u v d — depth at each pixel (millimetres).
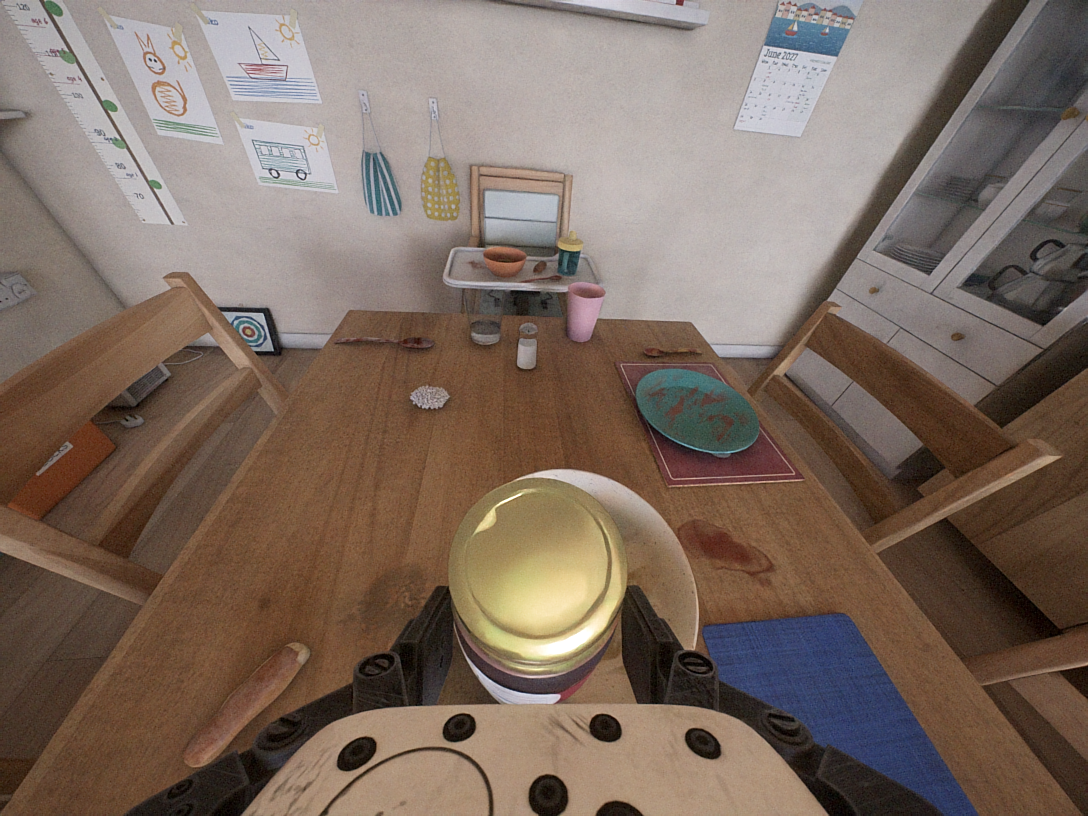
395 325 711
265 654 299
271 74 1146
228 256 1513
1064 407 963
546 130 1316
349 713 87
